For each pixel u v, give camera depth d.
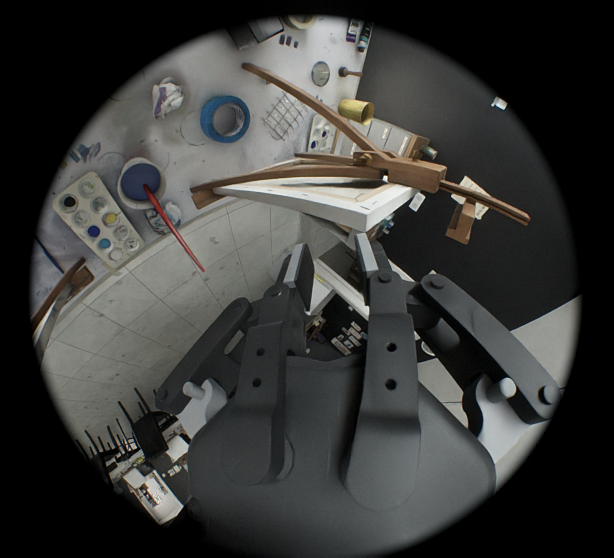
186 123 0.232
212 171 0.368
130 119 0.145
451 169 0.900
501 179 0.655
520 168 0.505
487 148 0.609
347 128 0.198
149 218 0.298
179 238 0.255
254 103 0.290
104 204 0.208
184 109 0.205
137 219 0.296
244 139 0.358
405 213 1.432
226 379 0.066
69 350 0.639
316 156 0.390
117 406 1.402
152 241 0.366
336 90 0.375
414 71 0.558
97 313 0.788
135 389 1.549
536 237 0.623
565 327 0.476
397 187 0.180
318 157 0.385
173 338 1.715
